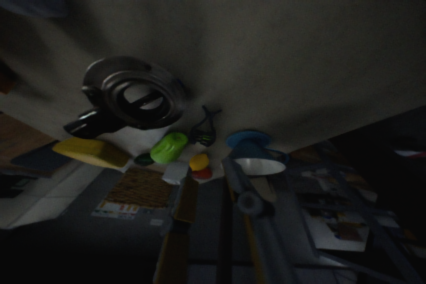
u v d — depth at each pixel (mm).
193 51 114
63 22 106
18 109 258
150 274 2122
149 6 90
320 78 121
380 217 745
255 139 236
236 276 2598
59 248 2096
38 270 1836
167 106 136
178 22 96
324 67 112
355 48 97
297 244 3277
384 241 524
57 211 1922
